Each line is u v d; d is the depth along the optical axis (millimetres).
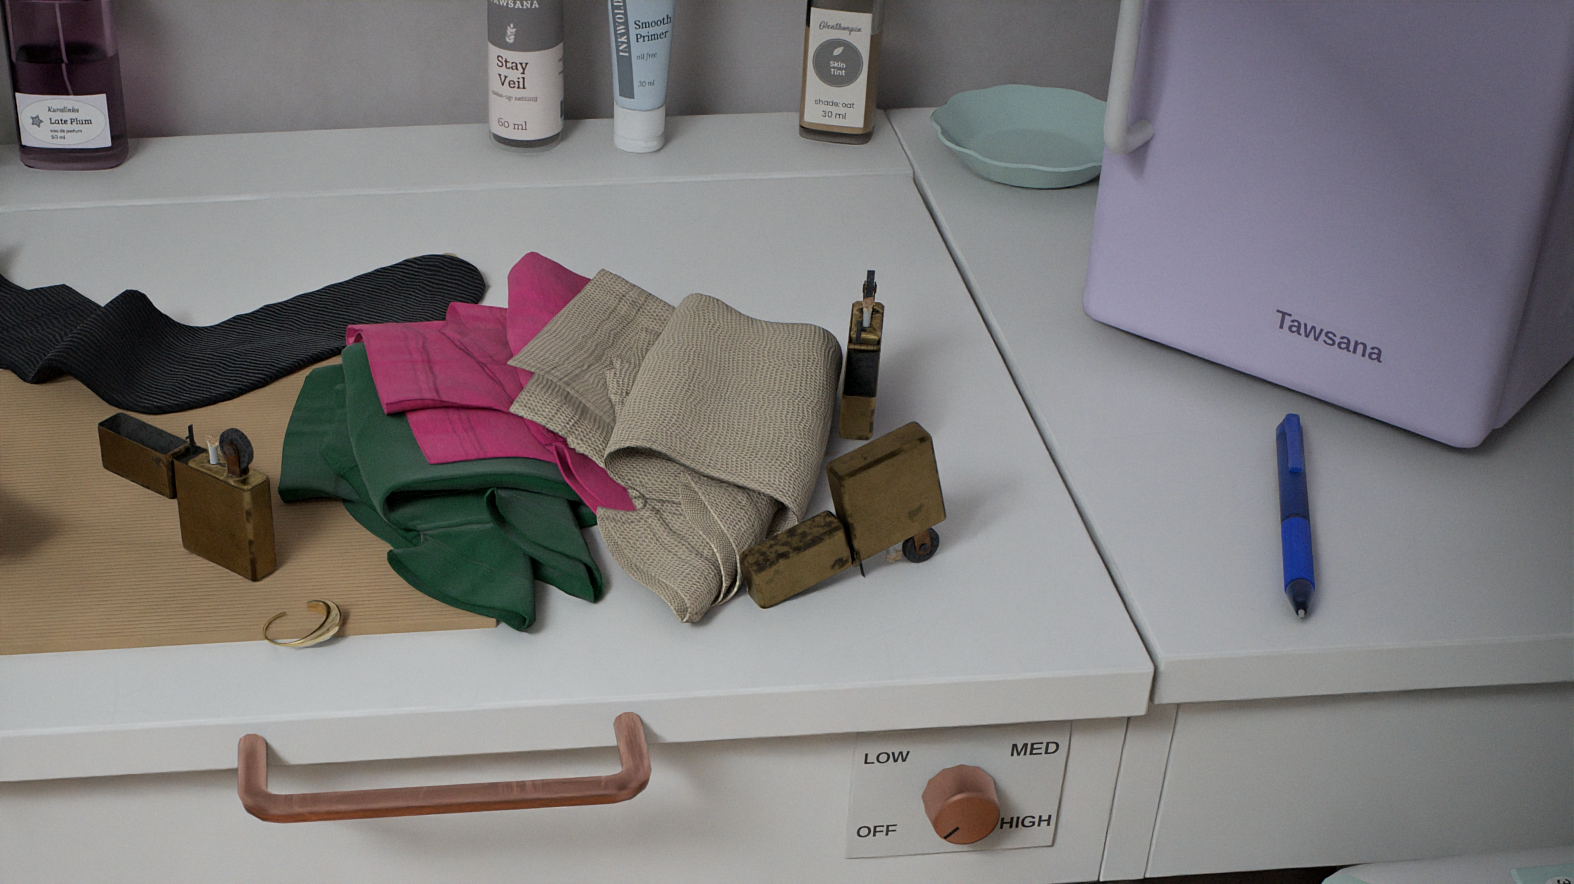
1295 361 979
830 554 881
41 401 992
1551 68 854
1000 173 1147
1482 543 921
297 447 958
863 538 882
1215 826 939
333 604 868
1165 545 918
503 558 890
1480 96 876
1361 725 915
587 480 913
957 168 1176
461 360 969
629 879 927
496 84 1170
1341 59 903
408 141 1198
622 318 999
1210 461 966
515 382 955
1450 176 898
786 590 883
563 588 891
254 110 1222
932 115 1179
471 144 1196
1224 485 952
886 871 937
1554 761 936
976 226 1127
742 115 1224
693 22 1215
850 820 916
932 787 903
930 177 1168
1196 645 868
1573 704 918
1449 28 870
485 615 869
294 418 975
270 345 1024
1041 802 920
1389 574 904
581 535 905
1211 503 942
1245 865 954
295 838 899
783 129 1211
